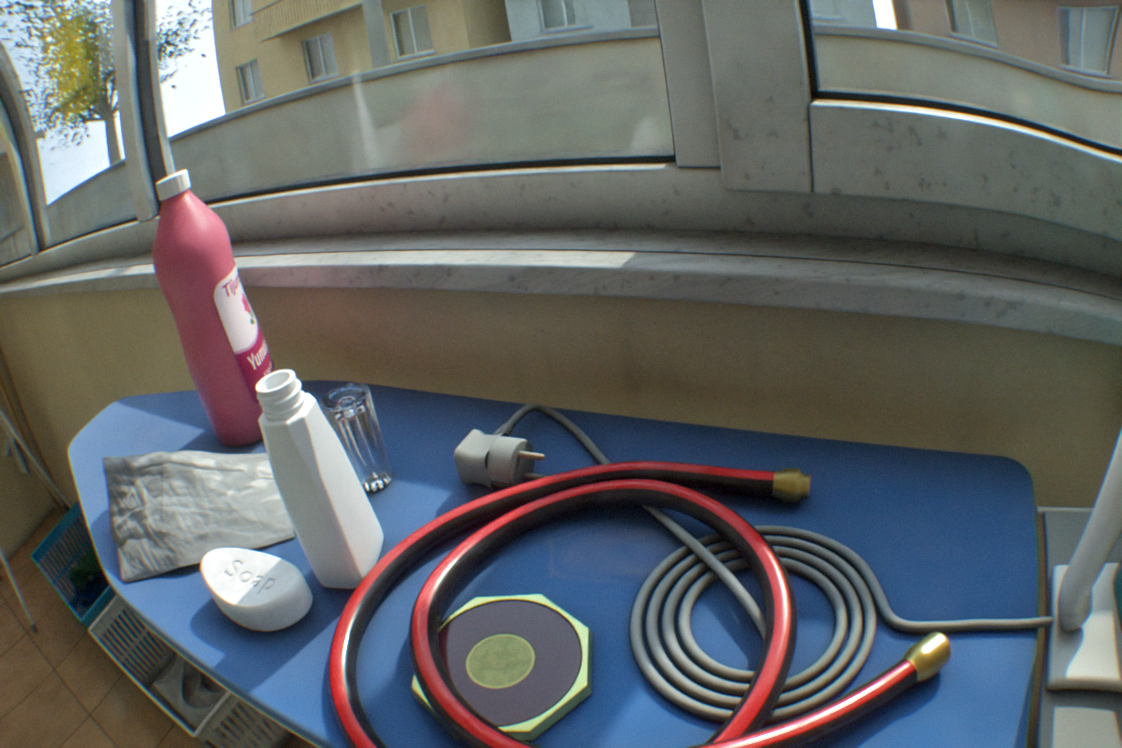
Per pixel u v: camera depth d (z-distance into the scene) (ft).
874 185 1.466
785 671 0.978
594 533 1.441
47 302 3.772
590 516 1.489
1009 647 0.930
